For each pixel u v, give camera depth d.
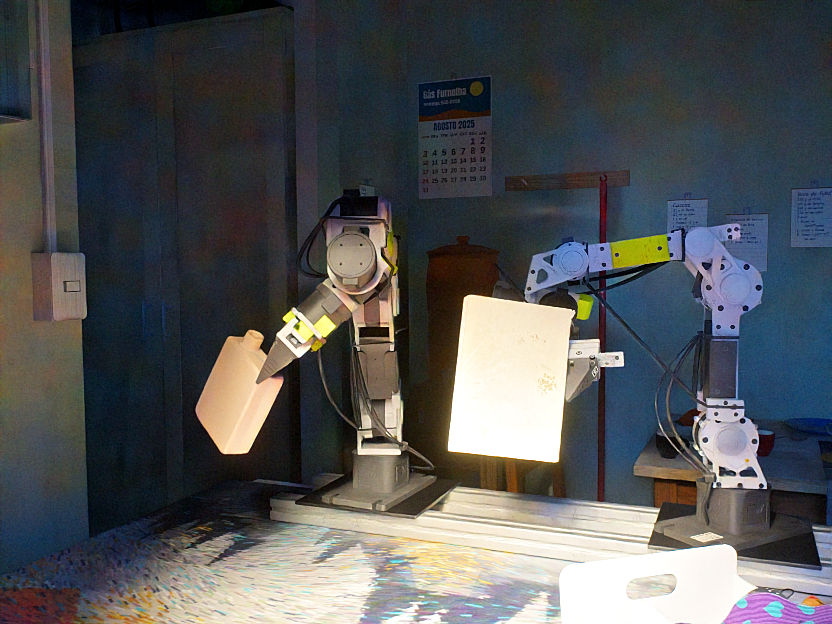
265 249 2.525
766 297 2.398
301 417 2.503
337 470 2.462
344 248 0.989
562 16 2.592
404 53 2.803
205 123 2.588
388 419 1.390
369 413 1.313
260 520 1.435
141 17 2.823
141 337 2.753
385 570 1.198
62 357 1.469
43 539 1.438
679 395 2.517
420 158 2.817
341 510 1.380
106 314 2.812
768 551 1.137
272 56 2.461
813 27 2.303
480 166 2.729
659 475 1.859
